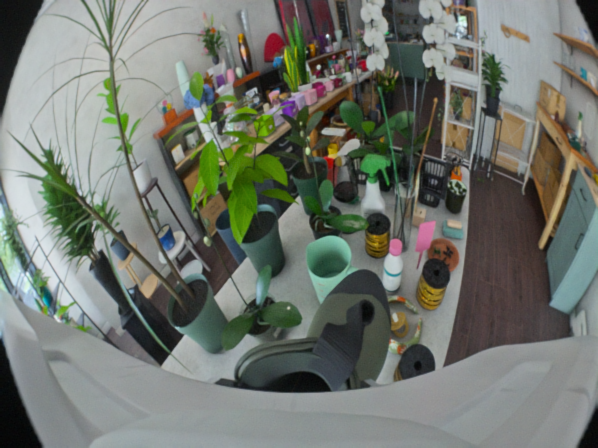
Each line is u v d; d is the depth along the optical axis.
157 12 1.136
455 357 0.981
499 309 1.032
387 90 3.301
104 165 1.195
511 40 1.107
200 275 0.568
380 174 0.866
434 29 0.518
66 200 0.523
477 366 0.051
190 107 1.482
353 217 0.642
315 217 0.711
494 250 1.330
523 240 1.258
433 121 3.011
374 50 0.735
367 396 0.054
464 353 0.972
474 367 0.052
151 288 1.614
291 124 0.723
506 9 0.927
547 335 0.694
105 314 1.347
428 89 4.261
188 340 0.619
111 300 1.412
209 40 1.600
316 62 3.124
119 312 0.910
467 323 1.081
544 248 1.098
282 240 0.842
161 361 1.111
